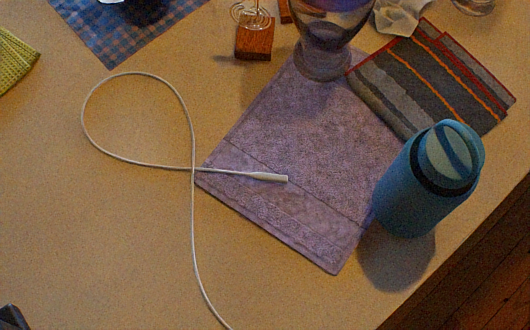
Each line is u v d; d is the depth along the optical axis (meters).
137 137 0.703
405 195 0.557
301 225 0.652
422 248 0.643
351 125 0.702
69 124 0.712
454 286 1.521
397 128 0.688
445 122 0.502
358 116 0.706
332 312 0.616
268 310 0.618
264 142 0.694
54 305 0.621
